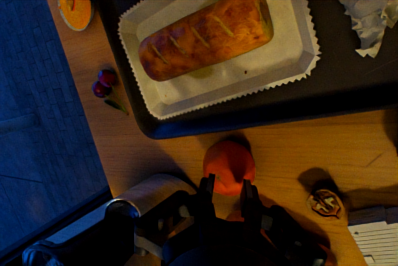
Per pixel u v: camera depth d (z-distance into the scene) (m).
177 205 0.204
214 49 0.247
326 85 0.241
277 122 0.261
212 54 0.252
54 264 0.265
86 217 0.294
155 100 0.346
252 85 0.265
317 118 0.240
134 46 0.333
